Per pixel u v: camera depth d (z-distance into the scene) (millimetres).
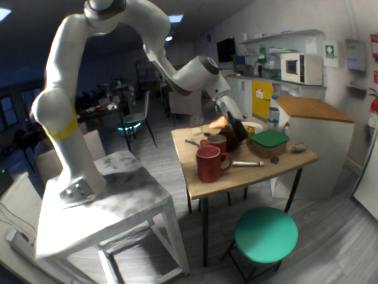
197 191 501
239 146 721
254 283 664
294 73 1547
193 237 1081
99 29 374
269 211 678
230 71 4034
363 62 703
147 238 1112
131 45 5826
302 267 632
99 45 4413
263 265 758
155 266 889
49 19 1468
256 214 683
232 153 675
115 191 524
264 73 2265
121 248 1031
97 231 371
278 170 519
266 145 571
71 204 459
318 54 1394
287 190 1177
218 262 863
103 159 755
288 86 1621
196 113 2841
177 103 2962
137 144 2753
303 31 1315
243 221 665
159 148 2497
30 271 470
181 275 814
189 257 933
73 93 441
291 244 484
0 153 3511
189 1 2334
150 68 7509
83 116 2143
